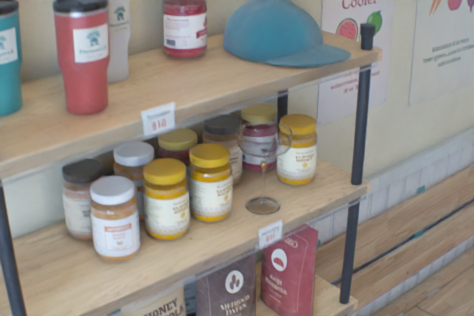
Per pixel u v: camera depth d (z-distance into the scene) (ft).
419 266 7.655
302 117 4.932
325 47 4.343
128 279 3.956
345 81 5.931
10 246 3.268
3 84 3.463
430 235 7.653
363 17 5.807
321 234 6.467
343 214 6.589
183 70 4.157
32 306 3.698
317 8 5.420
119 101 3.716
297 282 5.069
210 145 4.515
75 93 3.488
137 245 4.138
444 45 6.772
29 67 4.007
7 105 3.520
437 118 7.142
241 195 4.843
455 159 7.702
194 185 4.422
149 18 4.447
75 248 4.229
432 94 6.912
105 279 3.950
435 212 7.609
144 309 4.440
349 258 5.245
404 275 7.493
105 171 4.636
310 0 5.339
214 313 4.885
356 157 4.885
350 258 5.244
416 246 7.512
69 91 3.500
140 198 4.454
